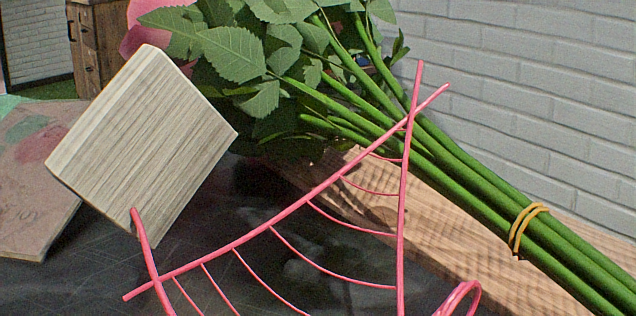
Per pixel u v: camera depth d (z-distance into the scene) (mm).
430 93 1425
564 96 1076
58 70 4842
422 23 1384
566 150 1103
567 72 1056
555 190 1152
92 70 3032
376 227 269
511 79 1185
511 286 217
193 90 228
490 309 206
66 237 262
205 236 264
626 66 929
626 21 906
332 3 257
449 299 160
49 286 220
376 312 205
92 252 248
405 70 1488
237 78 256
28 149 323
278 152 306
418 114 226
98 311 205
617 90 961
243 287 223
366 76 237
